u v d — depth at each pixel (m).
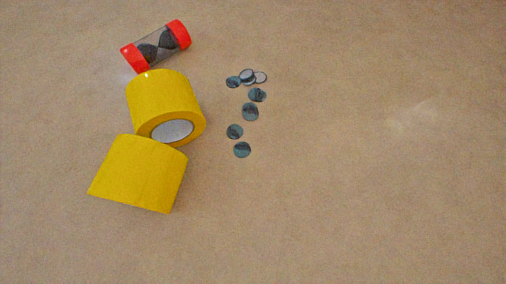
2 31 0.637
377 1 0.666
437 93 0.523
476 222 0.404
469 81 0.537
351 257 0.383
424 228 0.401
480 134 0.477
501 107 0.505
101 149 0.477
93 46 0.606
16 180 0.451
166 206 0.351
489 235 0.394
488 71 0.548
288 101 0.521
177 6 0.671
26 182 0.449
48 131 0.497
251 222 0.410
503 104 0.508
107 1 0.687
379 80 0.542
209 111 0.512
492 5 0.650
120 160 0.328
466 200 0.420
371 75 0.549
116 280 0.375
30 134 0.495
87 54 0.594
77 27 0.639
